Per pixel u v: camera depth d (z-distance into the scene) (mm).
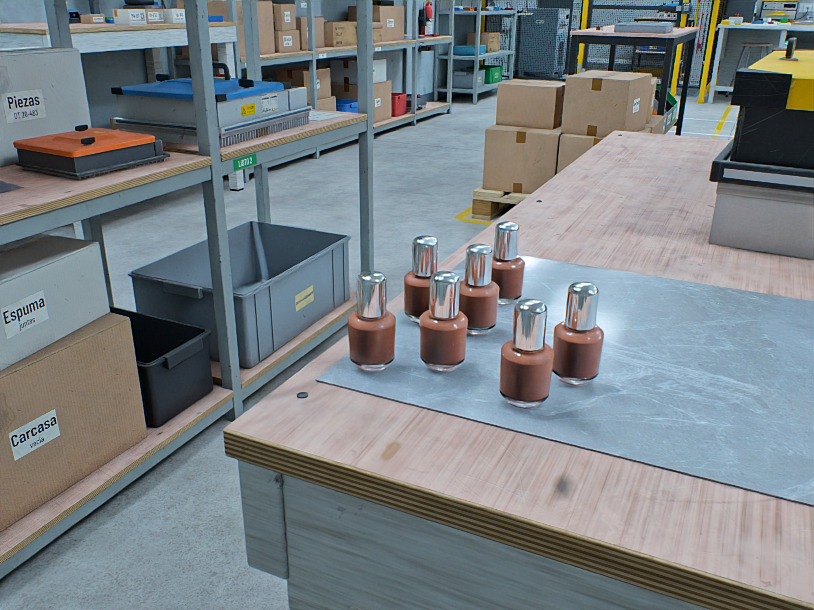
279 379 2141
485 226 3591
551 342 502
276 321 2060
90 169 1443
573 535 325
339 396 433
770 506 344
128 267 2997
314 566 412
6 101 1509
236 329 1948
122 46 3235
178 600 1358
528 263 650
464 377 454
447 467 369
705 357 484
